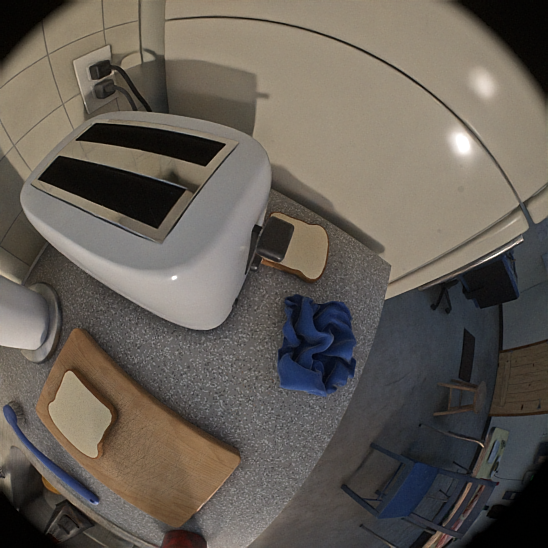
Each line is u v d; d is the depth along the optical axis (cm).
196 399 23.4
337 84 18.3
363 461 95.4
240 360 26.4
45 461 9.7
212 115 31.5
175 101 30.5
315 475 89.0
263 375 26.2
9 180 11.3
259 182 13.3
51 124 13.4
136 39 13.7
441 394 122.5
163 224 10.3
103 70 12.8
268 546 57.2
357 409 109.7
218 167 12.7
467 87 7.7
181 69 23.0
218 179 12.2
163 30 16.0
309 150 30.4
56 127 14.7
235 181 12.4
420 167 21.7
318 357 27.5
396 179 26.0
